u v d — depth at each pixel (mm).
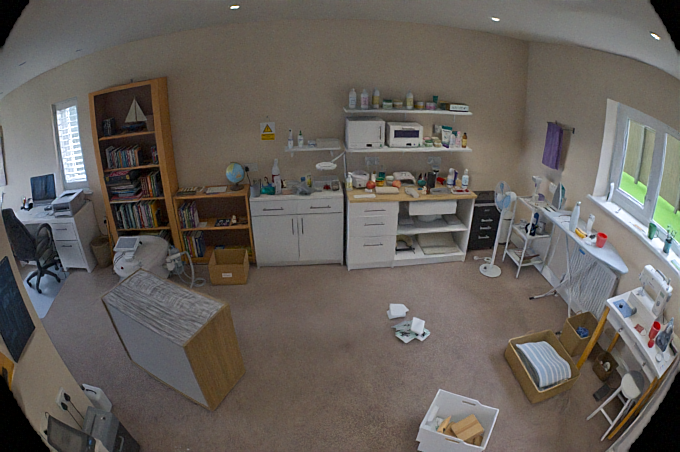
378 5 2179
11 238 2522
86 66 2965
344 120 3618
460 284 3471
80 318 2737
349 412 2159
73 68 2931
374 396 2284
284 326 2954
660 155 1859
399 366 2539
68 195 3367
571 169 2998
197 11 1942
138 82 2917
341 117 3602
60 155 3377
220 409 2116
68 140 3300
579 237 2497
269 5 2091
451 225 3768
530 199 3439
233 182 3765
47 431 802
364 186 3621
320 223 3583
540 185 3581
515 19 1962
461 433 1750
